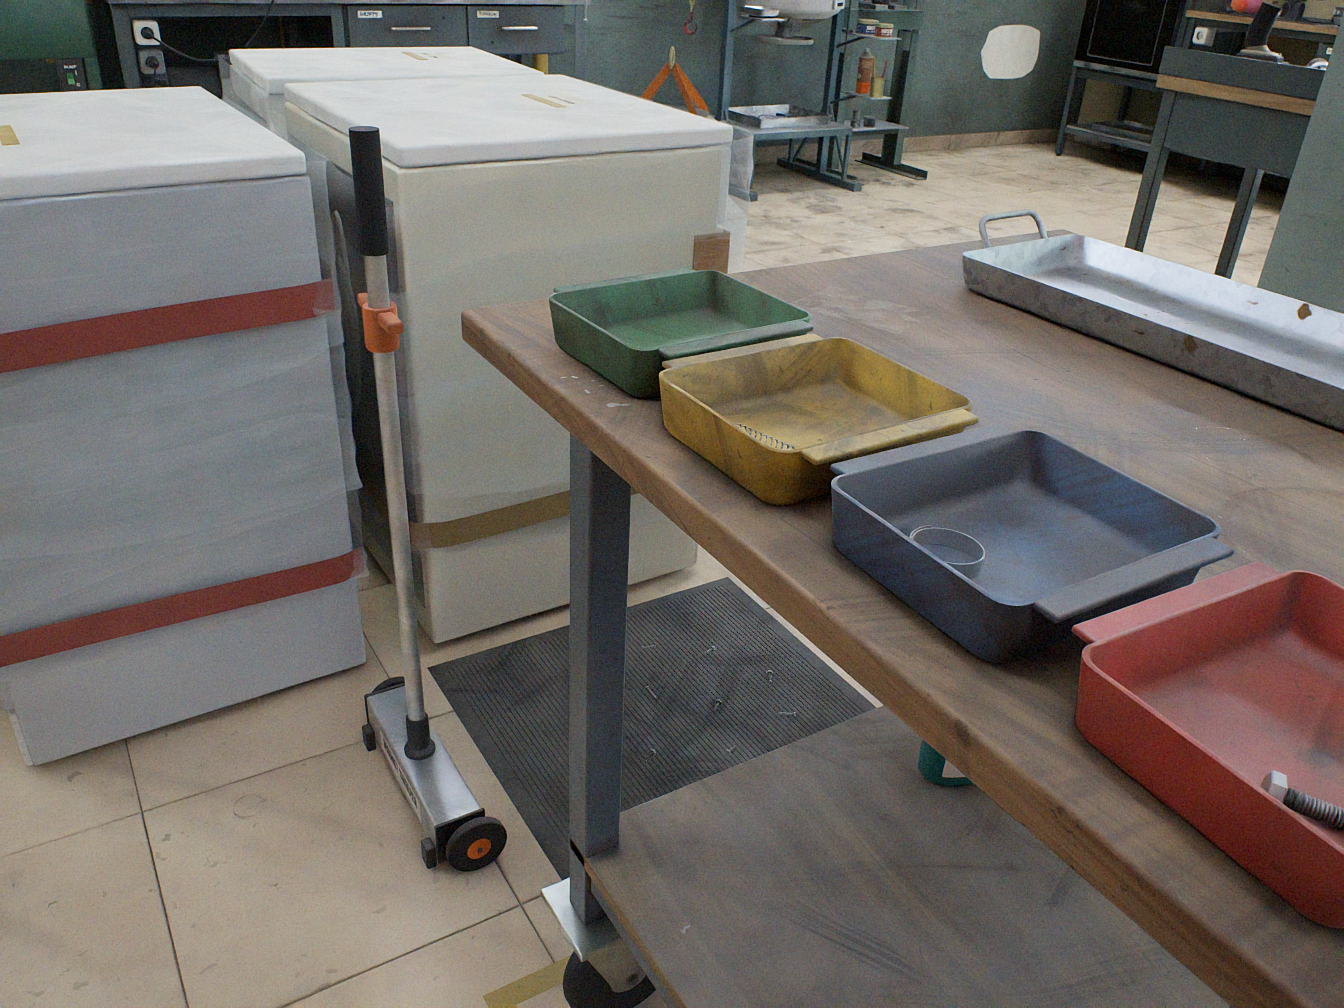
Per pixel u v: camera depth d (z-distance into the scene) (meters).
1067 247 1.001
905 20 5.216
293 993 1.241
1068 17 6.353
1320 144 1.846
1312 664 0.460
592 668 0.945
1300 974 0.324
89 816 1.460
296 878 1.388
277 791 1.521
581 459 0.854
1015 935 1.006
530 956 1.304
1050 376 0.758
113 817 1.461
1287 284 1.951
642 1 4.897
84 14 3.283
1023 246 0.964
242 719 1.650
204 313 1.354
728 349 0.667
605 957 1.152
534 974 1.281
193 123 1.476
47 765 1.540
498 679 1.763
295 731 1.633
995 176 5.682
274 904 1.350
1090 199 5.308
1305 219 1.897
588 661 0.940
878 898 1.037
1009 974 0.967
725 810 1.130
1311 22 4.978
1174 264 0.930
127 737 1.571
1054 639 0.461
